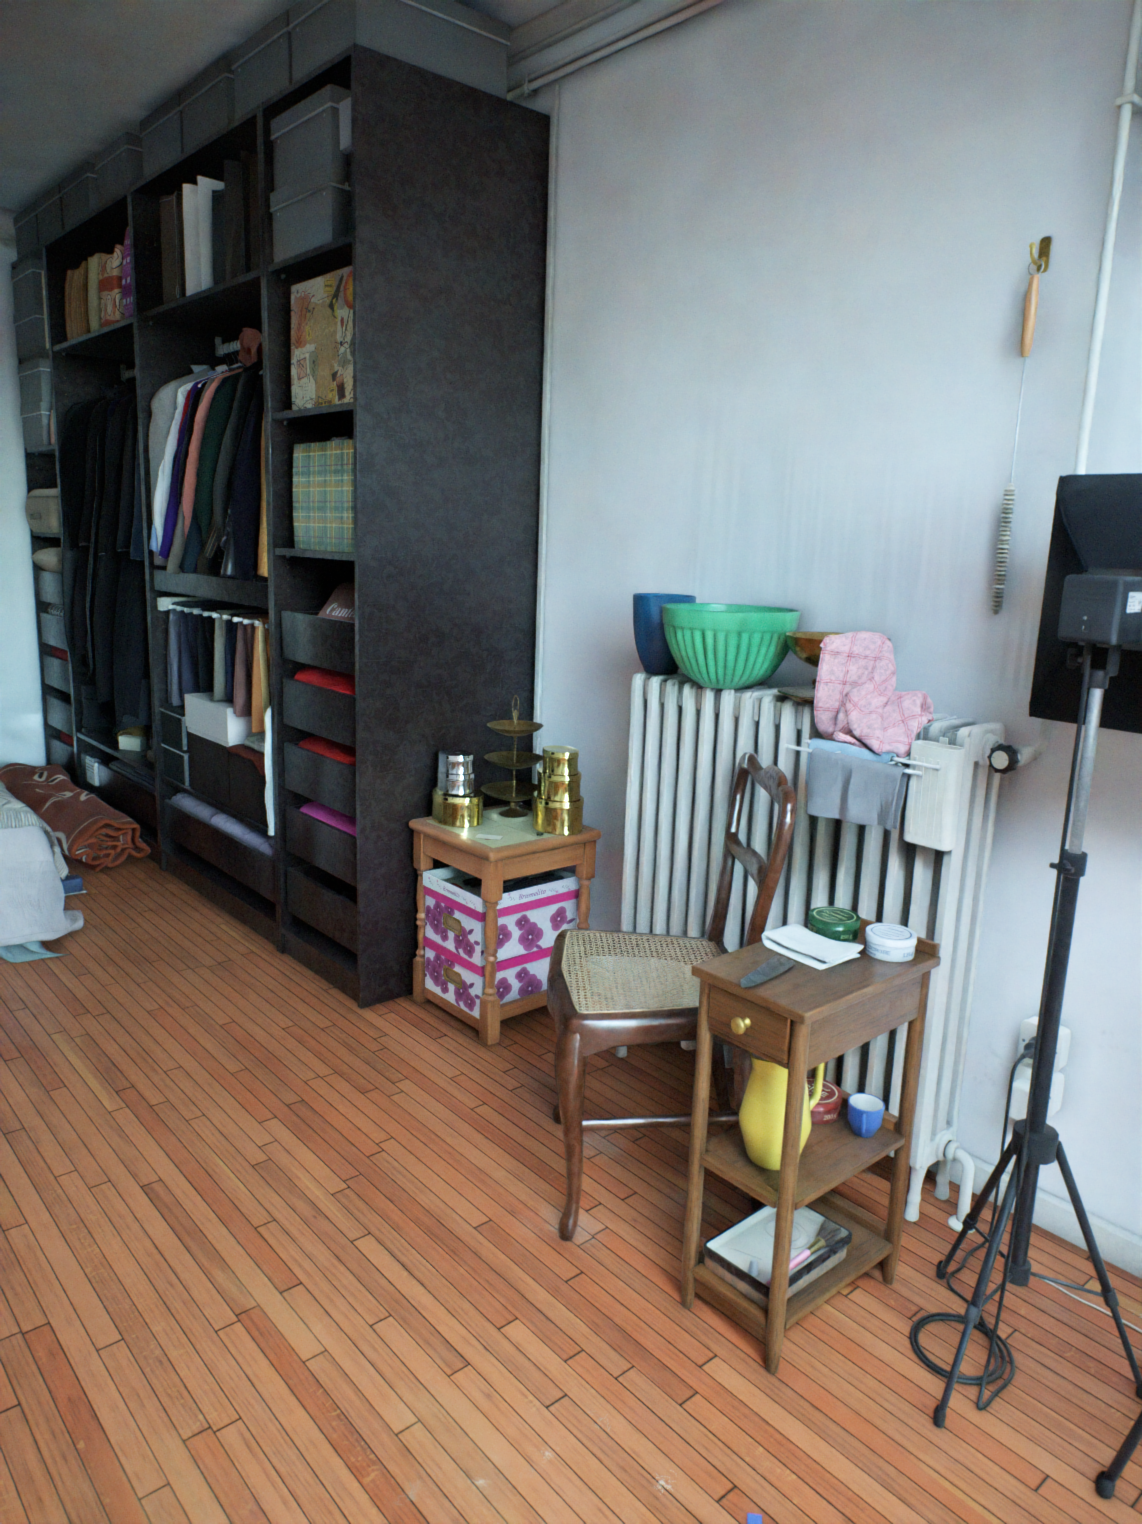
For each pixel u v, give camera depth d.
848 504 2.223
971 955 2.017
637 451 2.670
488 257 2.727
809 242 2.225
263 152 2.776
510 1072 2.573
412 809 2.878
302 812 3.069
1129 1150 1.924
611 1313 1.783
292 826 3.106
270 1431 1.525
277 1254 1.899
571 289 2.789
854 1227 1.898
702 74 2.389
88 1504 1.401
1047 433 1.896
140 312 3.572
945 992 1.967
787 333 2.292
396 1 2.461
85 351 4.280
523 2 2.627
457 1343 1.704
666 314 2.548
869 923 1.844
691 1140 1.738
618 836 2.882
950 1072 2.040
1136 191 1.744
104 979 3.010
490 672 2.969
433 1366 1.655
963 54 1.936
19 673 4.908
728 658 2.185
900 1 2.016
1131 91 1.689
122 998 2.894
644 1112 2.415
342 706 2.798
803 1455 1.518
